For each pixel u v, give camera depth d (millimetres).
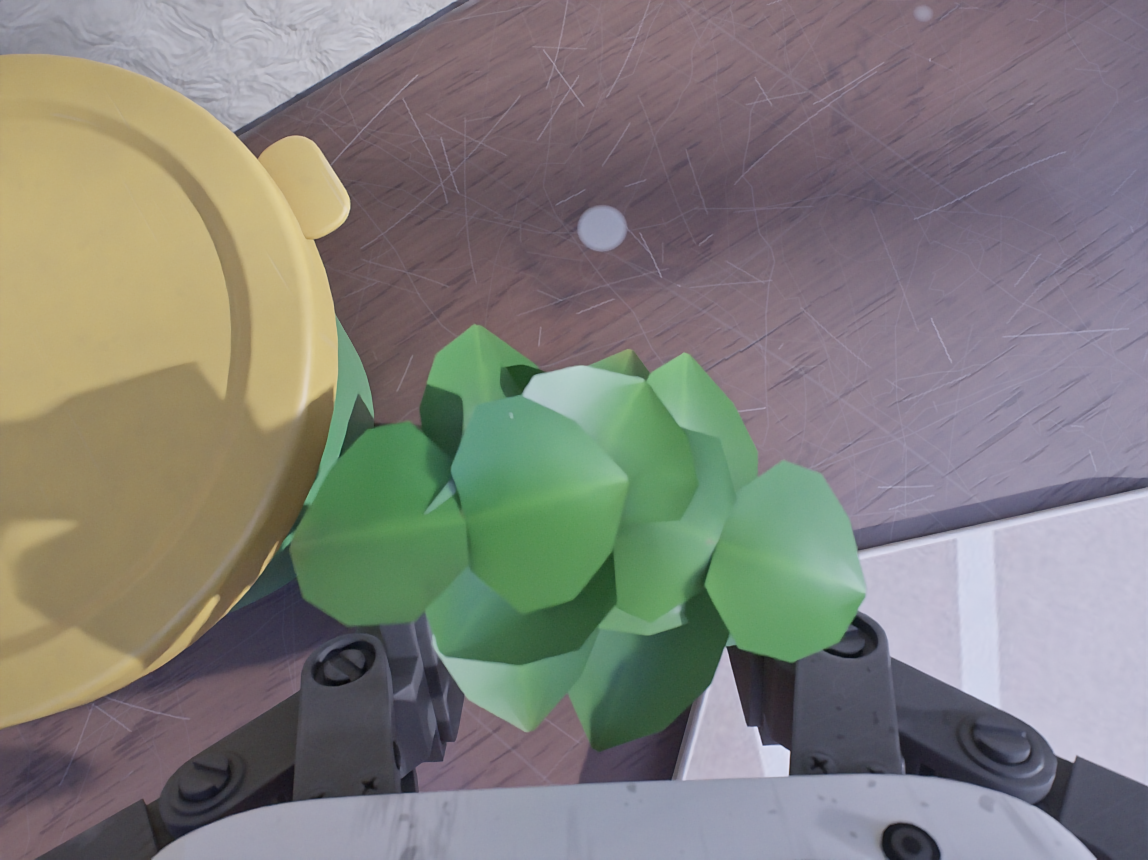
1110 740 154
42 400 114
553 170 196
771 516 73
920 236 188
